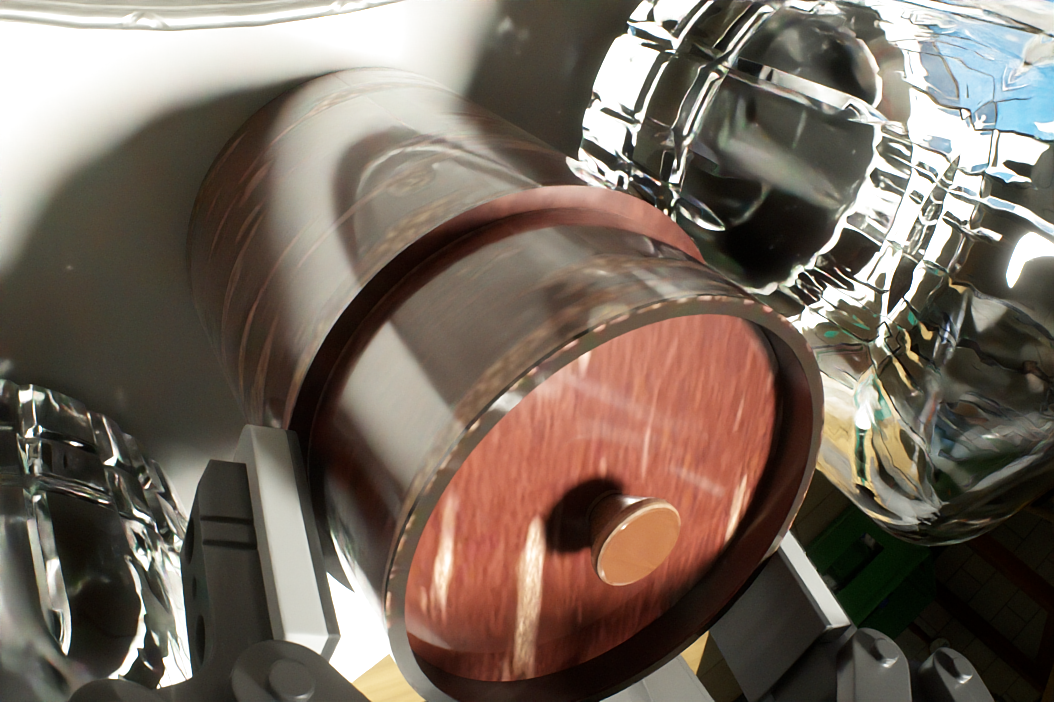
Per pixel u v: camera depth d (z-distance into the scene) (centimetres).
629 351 11.7
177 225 18.0
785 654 14.2
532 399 11.2
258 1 15.3
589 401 11.8
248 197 15.7
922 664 14.2
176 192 17.7
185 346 19.4
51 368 17.9
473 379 10.4
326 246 13.1
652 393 12.3
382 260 12.1
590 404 11.8
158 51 16.1
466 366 10.6
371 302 12.2
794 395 13.7
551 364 10.2
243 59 17.1
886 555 216.4
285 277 13.5
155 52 16.1
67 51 15.1
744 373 13.2
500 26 19.6
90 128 16.1
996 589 239.5
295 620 9.5
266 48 17.2
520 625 13.3
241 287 14.7
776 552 14.8
